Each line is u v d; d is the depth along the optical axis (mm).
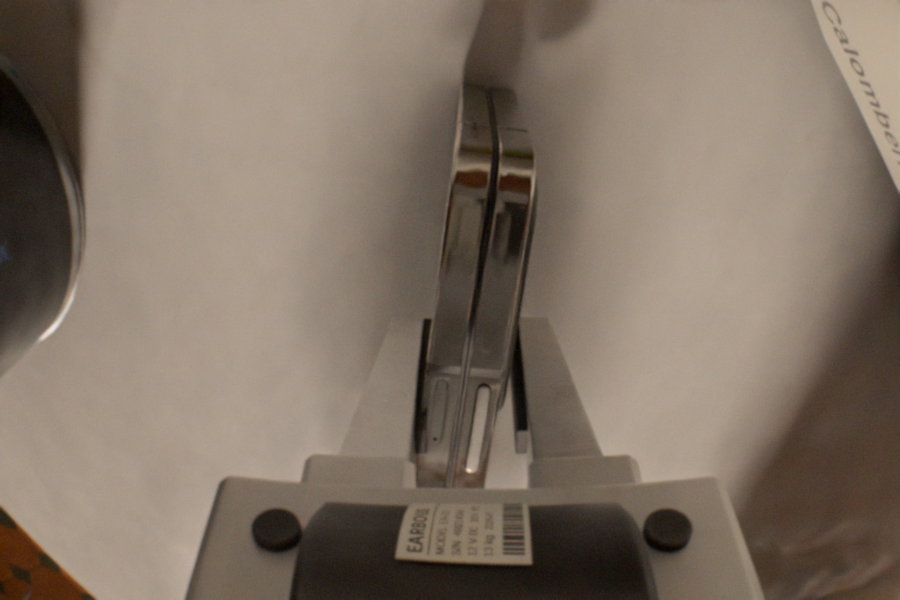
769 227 192
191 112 173
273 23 171
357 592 54
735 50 183
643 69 181
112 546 194
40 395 182
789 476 209
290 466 192
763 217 192
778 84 185
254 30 171
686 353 197
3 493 187
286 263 182
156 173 174
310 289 183
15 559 1173
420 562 58
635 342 195
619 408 198
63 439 185
